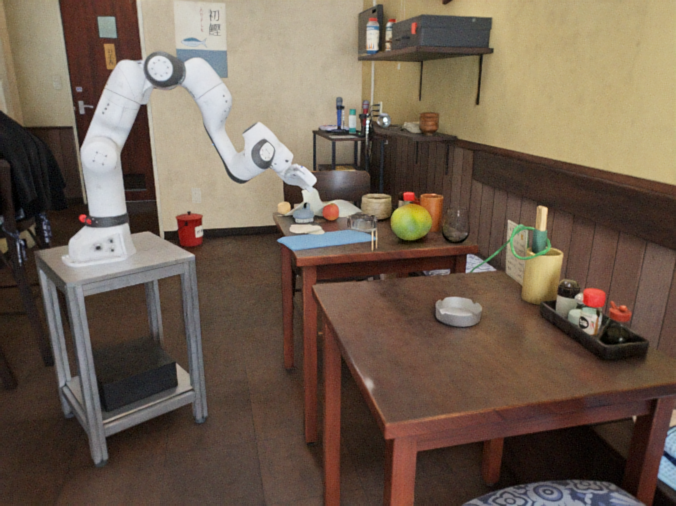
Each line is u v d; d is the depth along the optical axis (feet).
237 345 8.215
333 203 6.506
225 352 7.998
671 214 4.644
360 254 5.276
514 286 4.416
